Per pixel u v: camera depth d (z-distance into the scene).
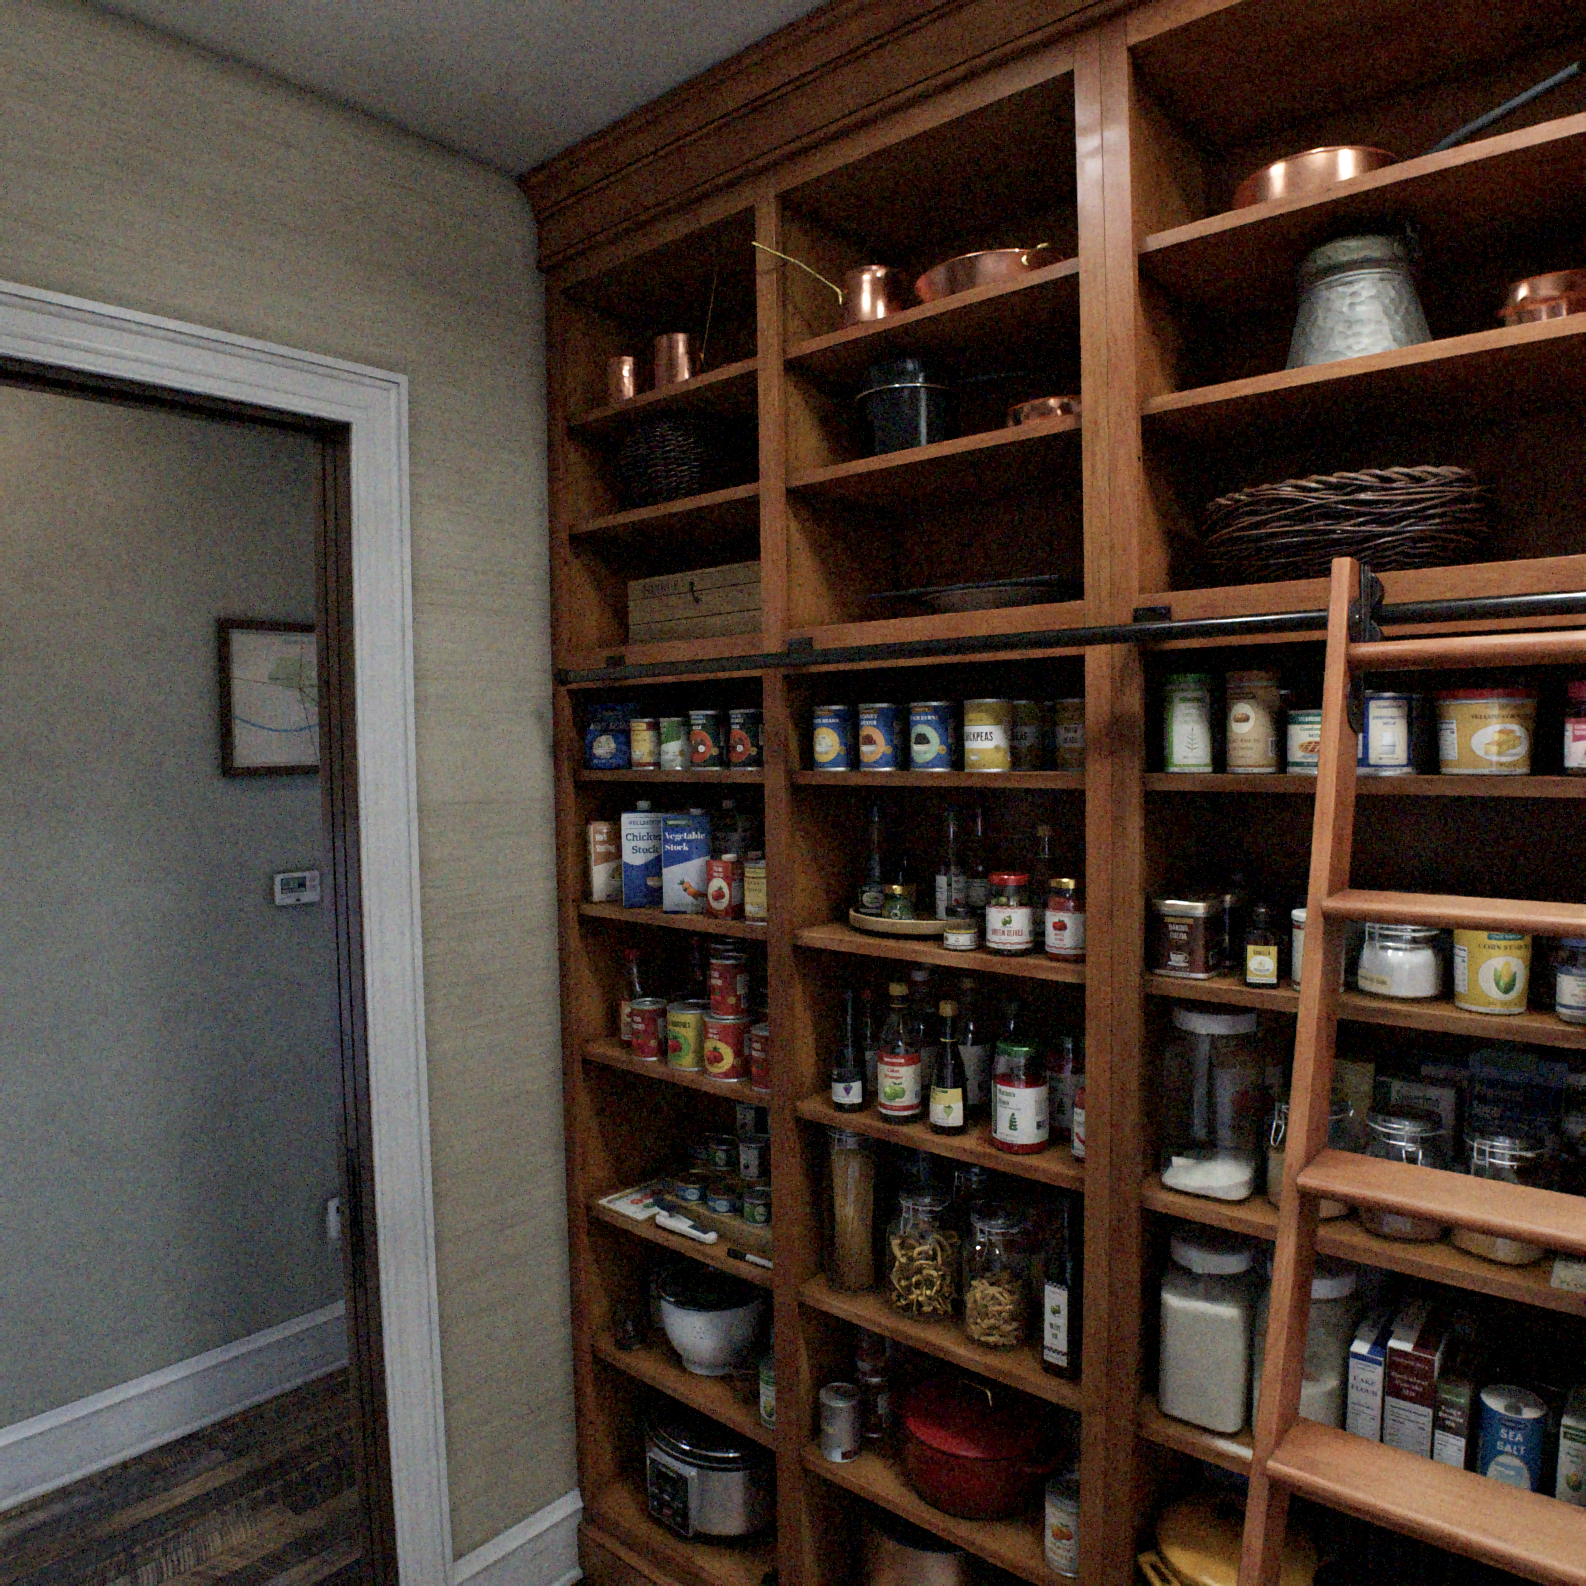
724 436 2.250
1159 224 1.608
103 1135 2.789
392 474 2.044
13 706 2.625
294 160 1.903
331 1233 3.235
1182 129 1.677
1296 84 1.555
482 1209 2.243
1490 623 1.233
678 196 2.018
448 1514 2.149
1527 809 1.520
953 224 2.015
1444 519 1.330
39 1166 2.675
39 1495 2.636
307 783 3.197
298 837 3.179
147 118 1.716
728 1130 2.583
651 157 2.053
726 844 2.263
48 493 2.670
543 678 2.339
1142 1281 1.623
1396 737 1.347
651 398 2.150
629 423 2.296
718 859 2.148
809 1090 2.031
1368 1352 1.385
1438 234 1.426
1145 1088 1.610
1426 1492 0.988
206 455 2.958
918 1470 1.867
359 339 2.008
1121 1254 1.563
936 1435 1.845
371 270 2.021
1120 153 1.489
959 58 1.625
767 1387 2.093
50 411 2.666
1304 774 1.412
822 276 2.020
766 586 1.947
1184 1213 1.522
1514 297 1.329
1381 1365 1.370
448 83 1.911
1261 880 1.769
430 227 2.111
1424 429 1.574
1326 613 1.198
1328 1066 1.160
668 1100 2.604
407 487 2.058
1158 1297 1.671
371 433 2.014
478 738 2.222
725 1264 2.121
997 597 1.713
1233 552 1.491
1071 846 1.985
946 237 2.069
